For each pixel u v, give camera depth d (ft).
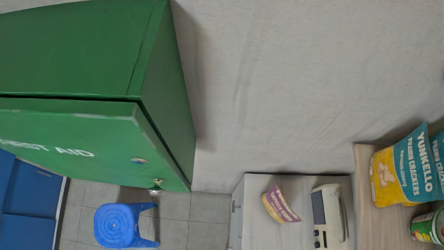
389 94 1.217
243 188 3.216
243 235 2.877
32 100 0.596
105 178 1.662
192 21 0.883
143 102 0.632
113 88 0.607
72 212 5.471
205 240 5.335
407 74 1.024
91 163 1.172
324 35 0.884
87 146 0.856
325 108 1.451
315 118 1.596
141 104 0.640
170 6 0.811
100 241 3.939
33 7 0.776
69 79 0.620
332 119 1.589
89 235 5.260
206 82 1.286
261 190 3.118
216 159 2.760
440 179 1.246
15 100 0.596
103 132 0.685
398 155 1.421
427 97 1.185
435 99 1.191
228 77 1.228
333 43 0.919
